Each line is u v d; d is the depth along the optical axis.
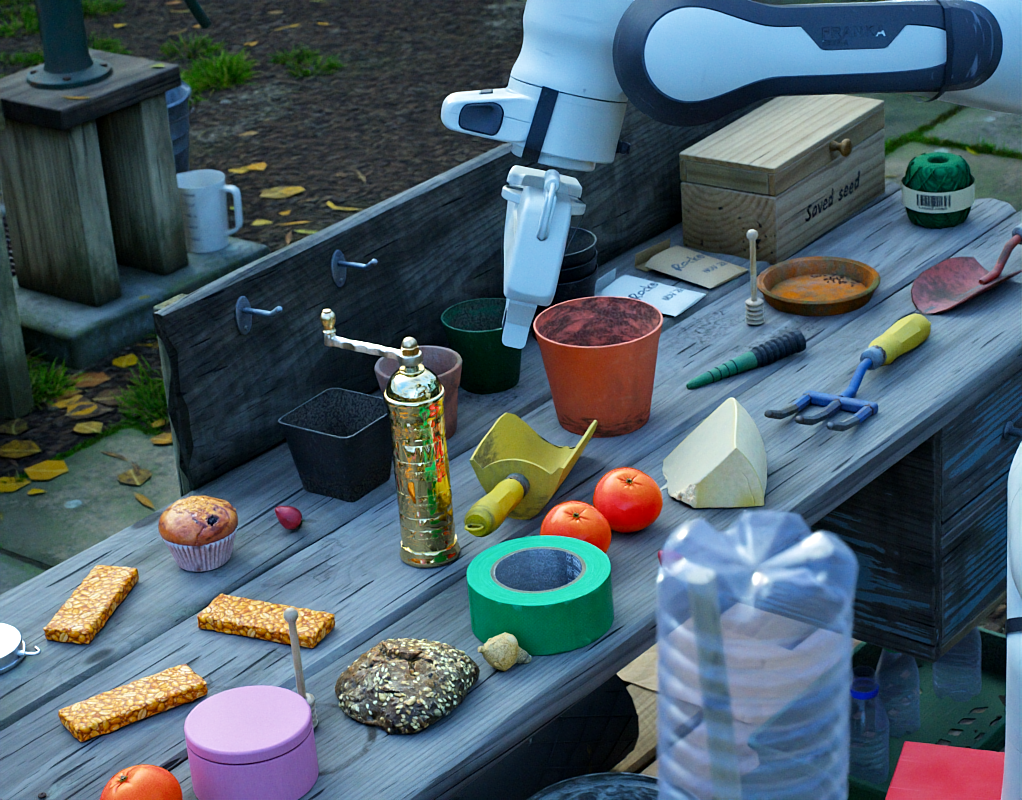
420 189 2.598
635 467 2.399
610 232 2.883
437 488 2.214
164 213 4.972
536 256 1.720
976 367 2.559
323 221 5.435
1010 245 2.774
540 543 2.164
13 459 4.420
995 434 2.634
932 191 2.897
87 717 2.017
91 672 2.120
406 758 1.955
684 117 1.671
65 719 2.021
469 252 2.680
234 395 2.432
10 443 4.478
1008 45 1.669
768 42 1.650
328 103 6.226
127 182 4.974
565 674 2.056
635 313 2.512
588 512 2.207
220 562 2.265
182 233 5.024
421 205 2.597
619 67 1.678
